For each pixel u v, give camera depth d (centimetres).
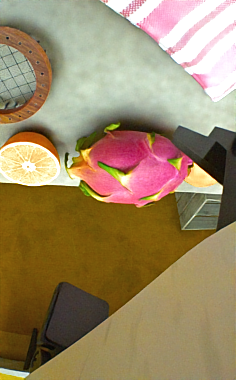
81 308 10.2
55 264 108.3
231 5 10.8
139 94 19.5
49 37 14.4
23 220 119.1
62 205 128.2
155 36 13.1
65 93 19.1
